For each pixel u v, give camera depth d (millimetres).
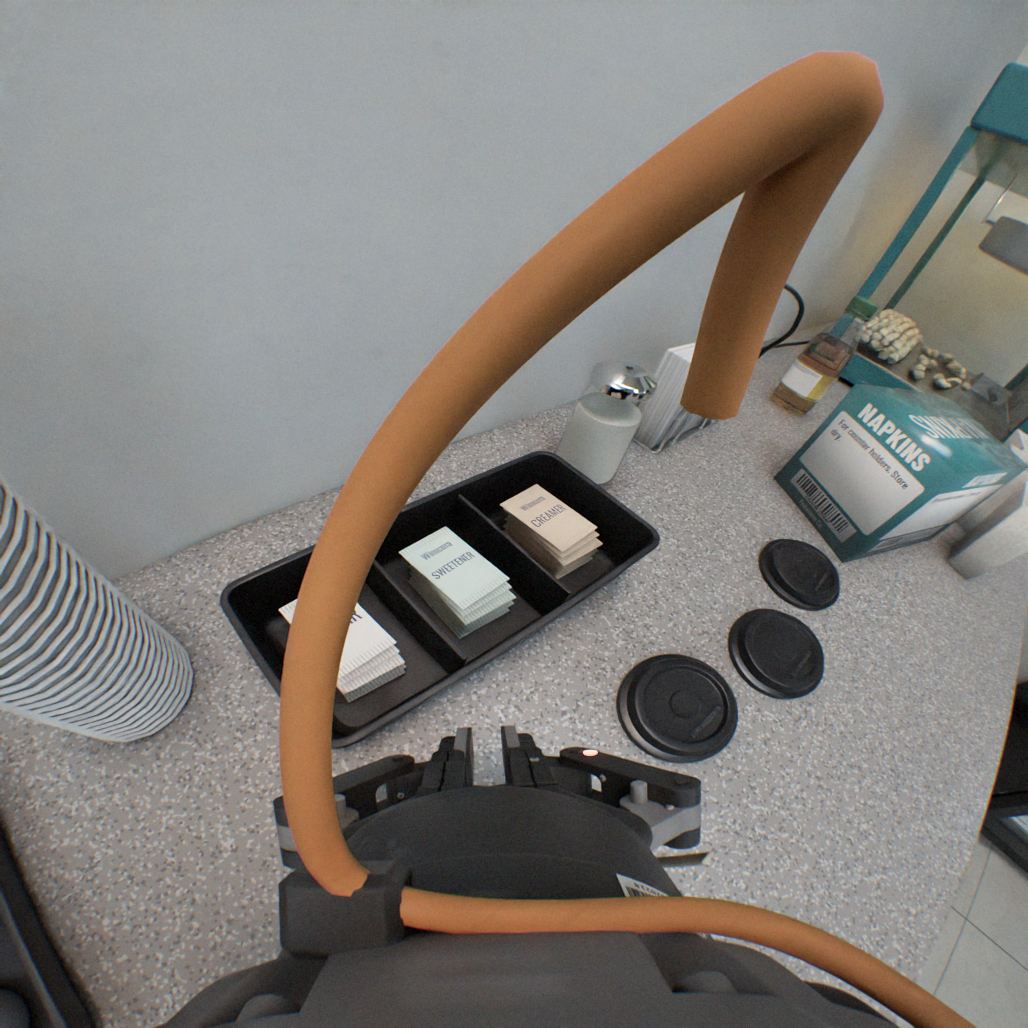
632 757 277
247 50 124
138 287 179
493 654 255
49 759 201
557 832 69
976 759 296
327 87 156
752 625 350
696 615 365
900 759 292
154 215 159
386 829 74
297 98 153
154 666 214
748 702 316
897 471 369
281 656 280
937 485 334
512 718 285
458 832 67
